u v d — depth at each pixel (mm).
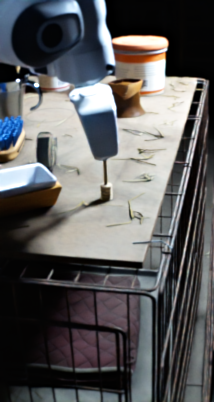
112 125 772
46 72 818
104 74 789
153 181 994
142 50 1453
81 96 833
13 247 799
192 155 1145
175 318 995
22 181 947
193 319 1665
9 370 1598
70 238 818
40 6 670
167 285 789
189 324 1445
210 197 2763
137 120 1326
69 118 1363
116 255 770
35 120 1361
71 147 1171
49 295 1856
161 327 731
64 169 1062
